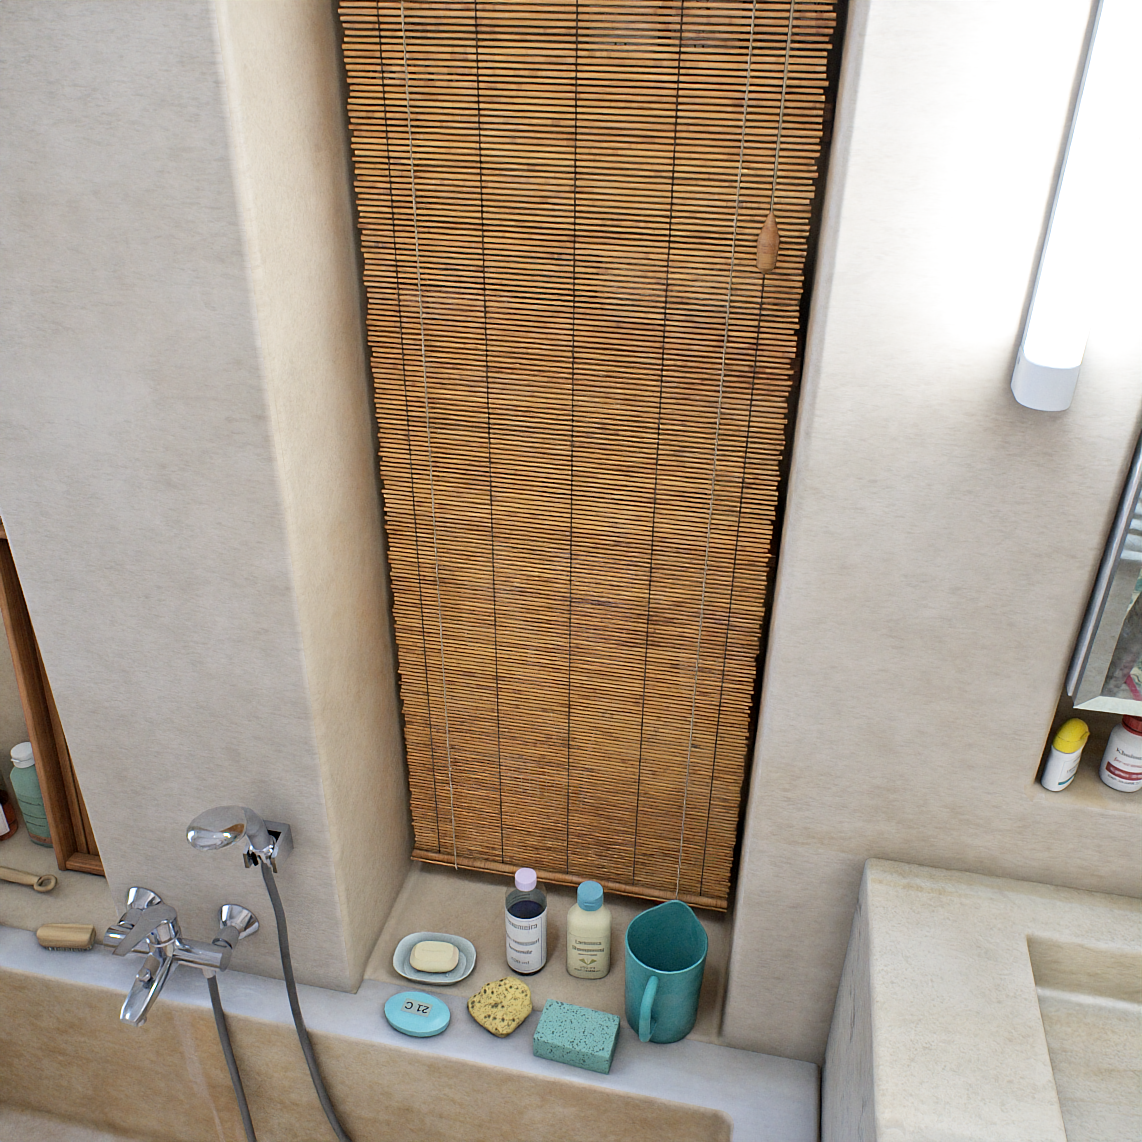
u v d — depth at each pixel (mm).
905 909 1231
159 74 976
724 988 1607
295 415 1175
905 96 887
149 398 1152
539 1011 1585
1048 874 1259
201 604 1281
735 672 1467
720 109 1111
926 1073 1051
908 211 931
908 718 1191
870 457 1049
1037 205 907
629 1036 1544
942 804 1240
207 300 1079
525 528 1418
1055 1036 1177
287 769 1391
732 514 1345
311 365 1200
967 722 1177
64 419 1188
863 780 1246
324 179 1177
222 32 950
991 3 842
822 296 986
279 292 1104
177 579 1270
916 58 872
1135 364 955
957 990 1135
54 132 1024
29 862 1820
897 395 1013
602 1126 1520
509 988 1553
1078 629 1100
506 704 1579
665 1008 1488
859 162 919
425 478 1410
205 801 1455
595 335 1263
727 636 1437
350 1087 1602
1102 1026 1189
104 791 1488
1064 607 1086
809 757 1245
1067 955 1205
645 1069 1499
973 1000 1125
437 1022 1531
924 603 1116
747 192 1147
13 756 1754
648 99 1120
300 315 1158
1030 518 1046
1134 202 891
